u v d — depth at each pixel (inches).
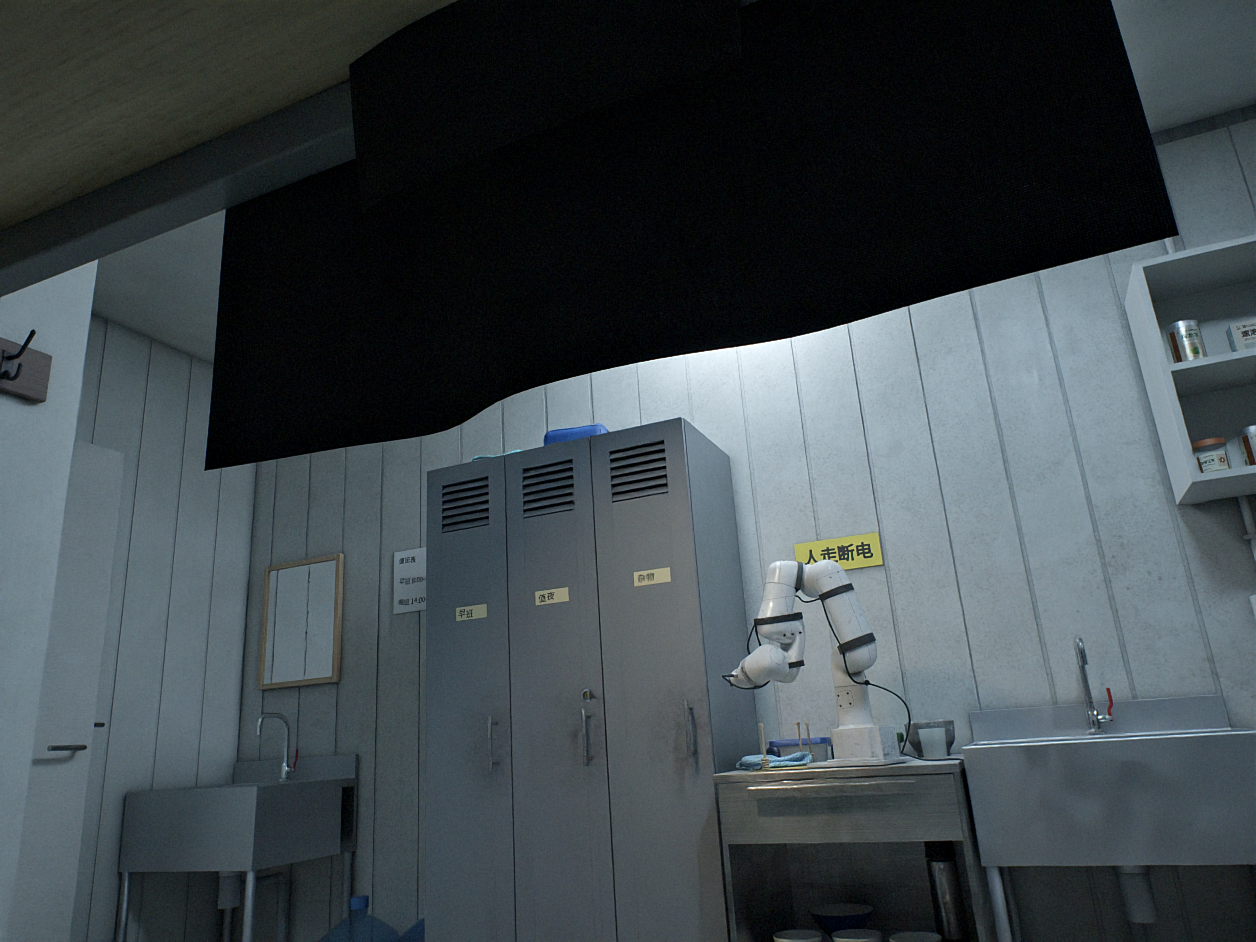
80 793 108.89
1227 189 99.02
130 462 129.90
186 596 134.55
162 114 25.21
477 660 103.51
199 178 26.02
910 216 18.33
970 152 18.00
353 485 141.90
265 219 26.39
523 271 21.76
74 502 114.77
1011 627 96.96
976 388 104.98
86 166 27.15
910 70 19.10
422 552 132.59
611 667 96.25
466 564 107.55
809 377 114.12
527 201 22.25
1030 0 18.17
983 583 99.26
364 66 23.40
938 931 86.99
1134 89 16.78
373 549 136.89
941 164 18.25
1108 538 95.21
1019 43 18.04
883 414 108.86
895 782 76.46
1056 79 17.51
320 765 129.82
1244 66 93.99
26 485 66.69
